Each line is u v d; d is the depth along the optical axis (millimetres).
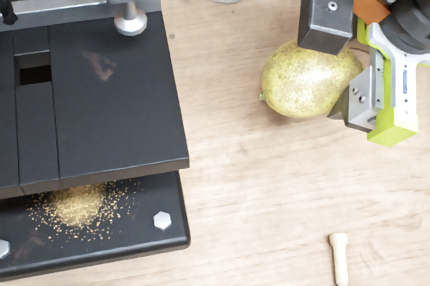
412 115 408
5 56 410
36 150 378
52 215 536
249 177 592
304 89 492
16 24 415
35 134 383
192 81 641
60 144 381
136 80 405
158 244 529
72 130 386
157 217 533
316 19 363
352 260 557
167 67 411
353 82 449
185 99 630
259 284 543
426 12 390
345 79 496
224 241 560
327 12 367
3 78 401
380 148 612
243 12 686
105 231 532
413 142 617
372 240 567
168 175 559
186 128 614
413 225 575
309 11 367
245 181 589
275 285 543
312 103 499
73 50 414
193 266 548
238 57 657
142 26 375
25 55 412
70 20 422
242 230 566
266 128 618
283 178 593
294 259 555
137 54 415
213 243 559
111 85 402
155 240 530
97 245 525
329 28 362
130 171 381
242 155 602
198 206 575
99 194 547
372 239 567
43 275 539
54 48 414
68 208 540
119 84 403
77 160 376
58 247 523
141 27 375
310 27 361
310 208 579
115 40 419
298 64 492
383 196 588
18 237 526
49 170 372
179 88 636
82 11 416
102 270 543
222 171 593
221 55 658
